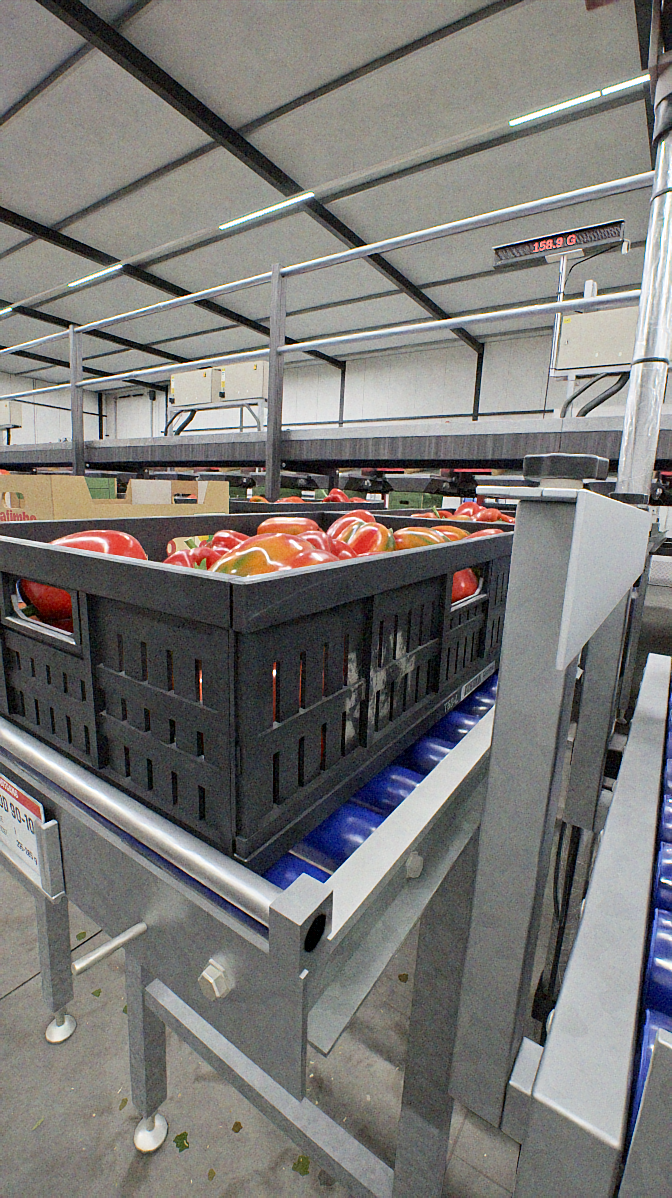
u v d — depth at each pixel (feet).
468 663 1.685
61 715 1.154
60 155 23.989
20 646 1.205
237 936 0.754
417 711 1.327
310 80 19.013
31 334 52.781
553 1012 0.661
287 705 0.887
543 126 20.473
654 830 0.999
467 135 19.881
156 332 50.496
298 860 0.939
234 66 18.514
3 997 3.405
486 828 0.808
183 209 28.340
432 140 21.907
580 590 0.597
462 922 1.387
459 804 1.389
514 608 0.745
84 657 1.020
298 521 2.364
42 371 69.336
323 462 11.952
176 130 22.044
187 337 50.823
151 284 36.518
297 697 0.908
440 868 1.185
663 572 27.571
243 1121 2.783
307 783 0.974
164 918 0.866
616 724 8.636
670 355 10.415
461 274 34.593
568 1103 0.516
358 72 18.394
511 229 28.616
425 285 36.431
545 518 0.707
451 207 26.854
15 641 1.217
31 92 20.026
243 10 16.246
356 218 28.441
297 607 0.834
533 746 0.751
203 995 0.833
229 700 0.787
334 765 1.045
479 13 15.835
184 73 18.919
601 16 15.701
